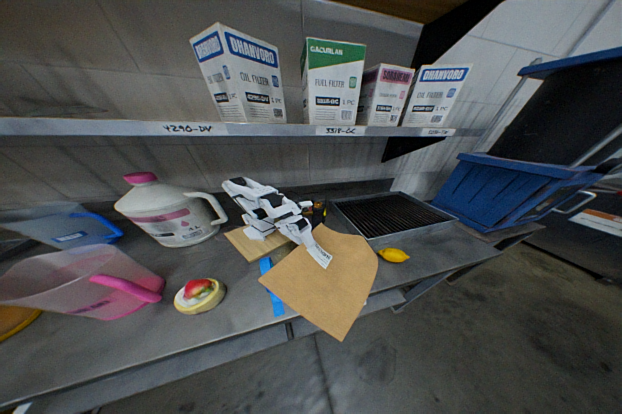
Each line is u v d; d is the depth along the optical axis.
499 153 0.579
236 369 0.759
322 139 0.606
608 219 1.157
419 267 0.412
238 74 0.261
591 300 1.108
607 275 1.210
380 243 0.481
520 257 1.463
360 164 0.739
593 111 0.402
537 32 0.556
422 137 0.530
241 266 0.402
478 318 0.987
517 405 0.680
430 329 0.927
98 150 0.448
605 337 0.911
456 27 0.384
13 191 0.458
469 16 0.358
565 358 0.824
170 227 0.399
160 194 0.371
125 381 0.579
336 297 0.326
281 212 0.314
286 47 0.411
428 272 0.398
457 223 0.732
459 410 0.664
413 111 0.409
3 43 0.303
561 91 0.431
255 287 0.351
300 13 0.379
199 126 0.254
